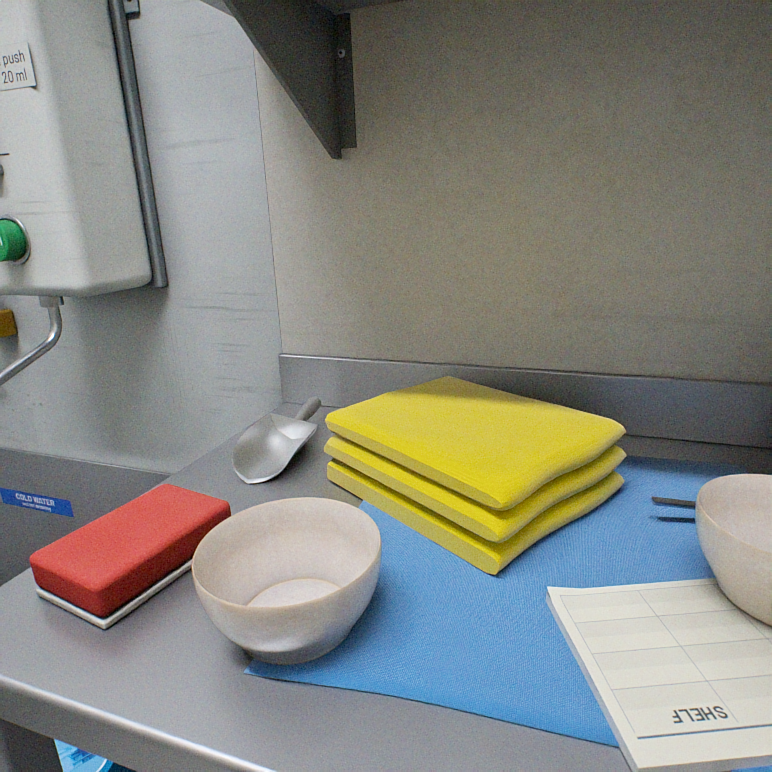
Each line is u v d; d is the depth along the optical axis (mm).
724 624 287
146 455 789
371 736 242
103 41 575
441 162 534
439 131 527
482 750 234
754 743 225
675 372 519
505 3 477
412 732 243
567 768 225
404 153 544
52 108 530
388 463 406
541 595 324
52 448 855
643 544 368
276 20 437
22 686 275
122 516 369
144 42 602
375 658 282
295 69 468
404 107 531
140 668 283
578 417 422
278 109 574
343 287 608
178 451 766
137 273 640
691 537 373
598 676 259
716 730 231
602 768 225
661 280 500
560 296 534
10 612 327
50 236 566
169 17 584
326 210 589
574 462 370
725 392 499
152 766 253
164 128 624
